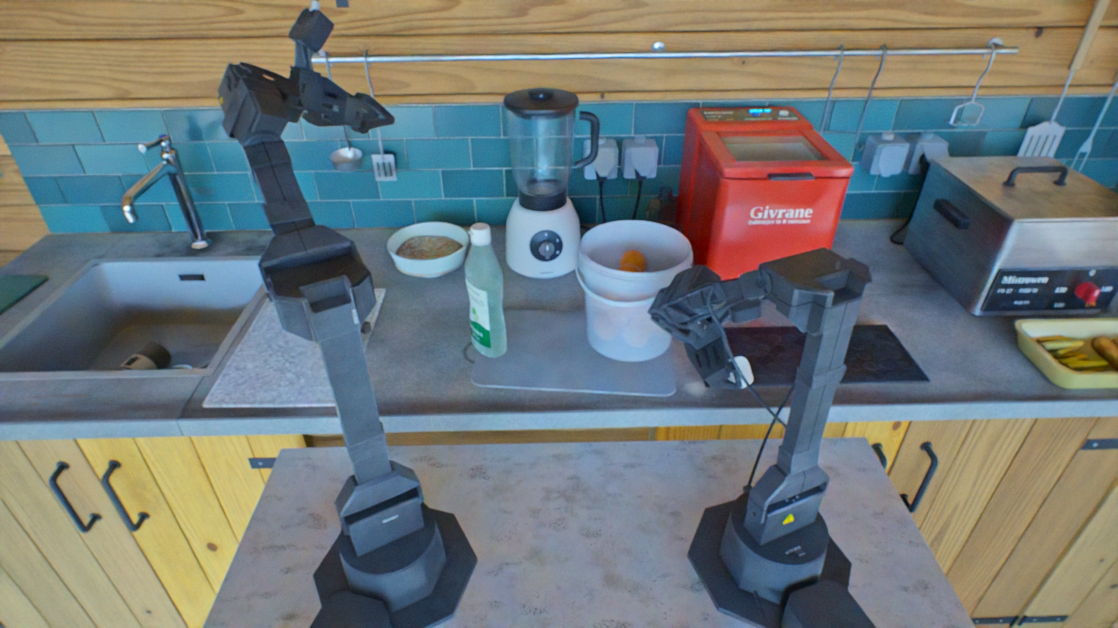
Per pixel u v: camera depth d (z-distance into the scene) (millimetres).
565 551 907
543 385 1108
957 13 1366
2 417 1059
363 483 764
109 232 1609
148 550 1284
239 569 887
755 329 1237
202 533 1259
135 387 1119
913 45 1401
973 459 1189
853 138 1504
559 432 1124
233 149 1484
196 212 1492
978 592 1437
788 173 1149
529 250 1359
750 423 1087
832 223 1212
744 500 876
